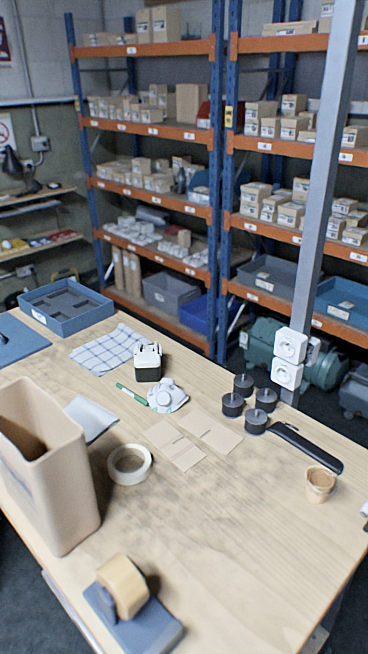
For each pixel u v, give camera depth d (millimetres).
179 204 2566
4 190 3092
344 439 1096
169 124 2509
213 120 2154
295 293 1044
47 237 3301
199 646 711
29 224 3321
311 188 909
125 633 713
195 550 851
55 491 754
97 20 3113
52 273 3625
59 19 2930
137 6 2876
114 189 2976
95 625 740
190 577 807
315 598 773
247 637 722
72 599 776
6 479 907
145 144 3332
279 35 1763
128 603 680
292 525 895
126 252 3371
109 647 712
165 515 918
